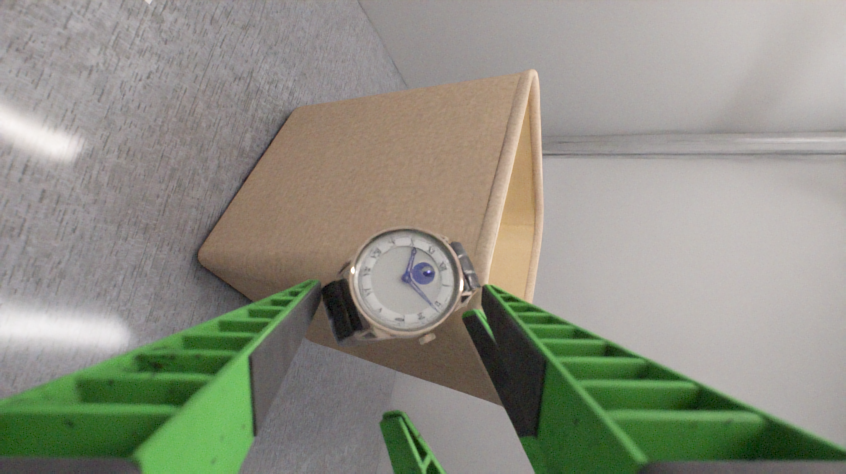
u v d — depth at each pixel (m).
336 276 0.154
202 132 0.415
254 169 0.466
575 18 0.610
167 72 0.375
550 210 0.926
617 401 0.081
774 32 0.569
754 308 0.733
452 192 0.323
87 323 0.331
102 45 0.324
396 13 0.669
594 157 0.920
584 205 0.901
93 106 0.322
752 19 0.556
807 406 0.667
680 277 0.791
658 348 0.768
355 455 0.787
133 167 0.354
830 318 0.691
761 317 0.726
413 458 0.130
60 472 0.051
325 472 0.691
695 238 0.802
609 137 0.888
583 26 0.622
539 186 0.559
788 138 0.763
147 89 0.360
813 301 0.706
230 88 0.442
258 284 0.386
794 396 0.677
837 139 0.738
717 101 0.724
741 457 0.072
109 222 0.340
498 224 0.288
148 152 0.365
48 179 0.299
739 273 0.758
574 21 0.616
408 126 0.402
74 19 0.305
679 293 0.783
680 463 0.057
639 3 0.565
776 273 0.738
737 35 0.585
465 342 0.292
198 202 0.417
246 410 0.090
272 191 0.423
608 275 0.839
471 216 0.301
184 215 0.404
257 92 0.478
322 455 0.678
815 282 0.713
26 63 0.282
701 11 0.559
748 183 0.798
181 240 0.403
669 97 0.737
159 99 0.370
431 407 0.886
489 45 0.698
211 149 0.426
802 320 0.704
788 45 0.585
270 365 0.103
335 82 0.620
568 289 0.859
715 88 0.694
